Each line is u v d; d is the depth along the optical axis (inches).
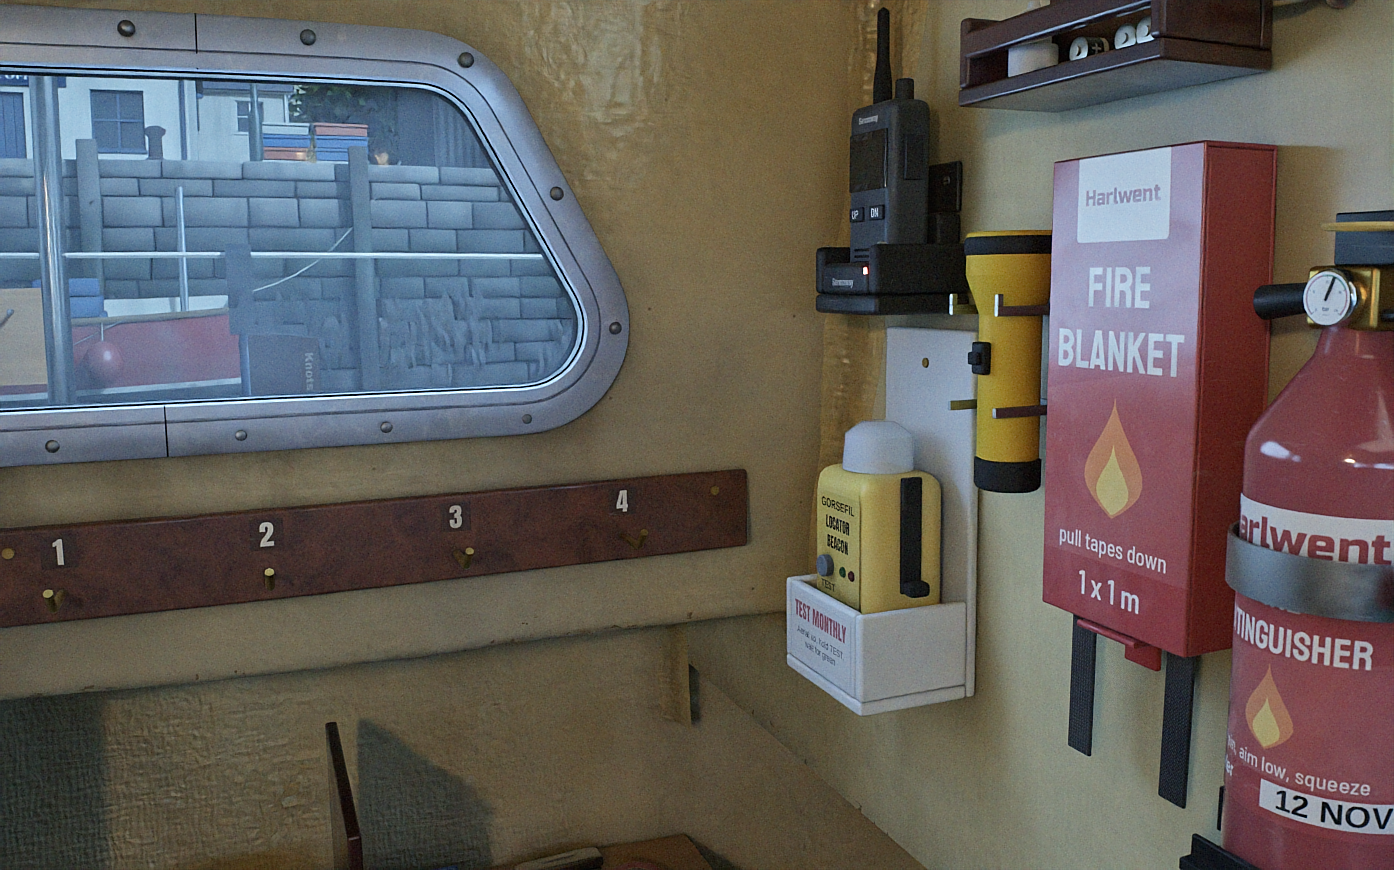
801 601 31.69
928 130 29.18
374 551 31.01
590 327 32.01
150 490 28.89
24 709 44.22
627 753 52.28
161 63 26.21
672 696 52.71
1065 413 23.64
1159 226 20.94
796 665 32.25
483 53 29.18
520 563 32.68
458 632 33.19
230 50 26.79
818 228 34.14
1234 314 20.50
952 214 29.62
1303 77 19.95
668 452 34.27
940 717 32.10
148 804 45.74
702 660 49.34
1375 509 15.97
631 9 30.27
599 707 51.94
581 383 32.39
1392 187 18.46
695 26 31.07
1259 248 20.58
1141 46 19.87
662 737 52.85
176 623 30.00
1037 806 28.19
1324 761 16.60
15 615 27.69
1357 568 15.98
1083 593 23.42
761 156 32.82
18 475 27.63
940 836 32.42
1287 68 20.26
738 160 32.60
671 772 52.84
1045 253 25.01
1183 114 22.67
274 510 29.92
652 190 31.83
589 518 33.36
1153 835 24.41
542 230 30.75
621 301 32.27
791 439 35.81
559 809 51.13
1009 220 28.00
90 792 45.02
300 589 30.35
